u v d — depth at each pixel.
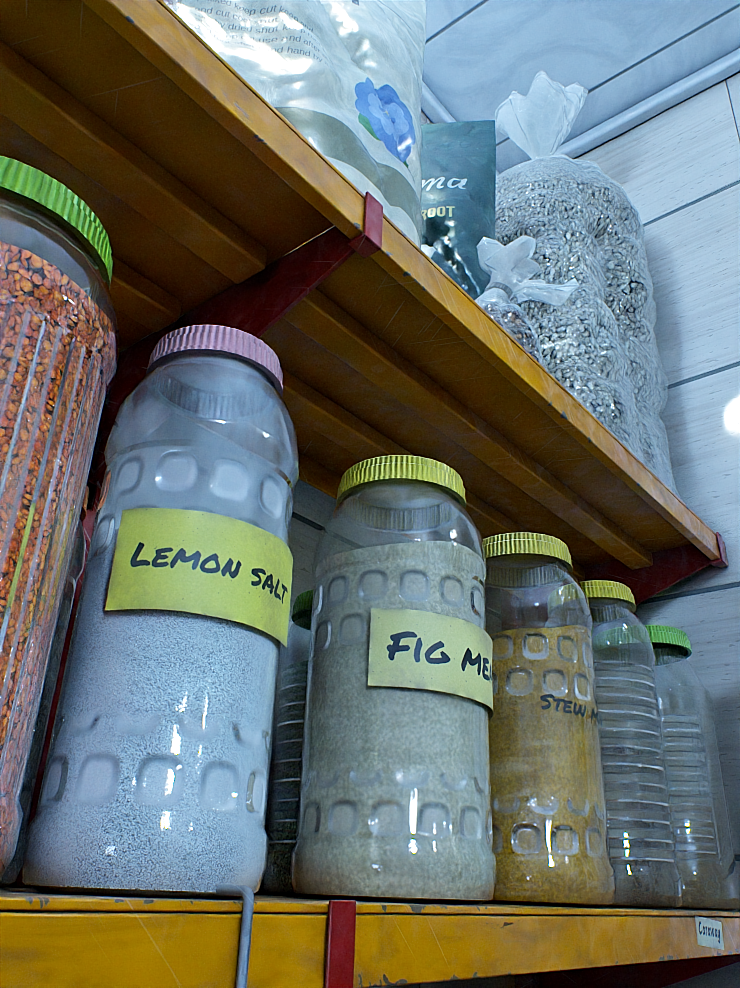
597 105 1.458
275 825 0.684
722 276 1.242
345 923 0.374
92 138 0.503
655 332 1.282
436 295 0.612
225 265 0.601
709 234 1.285
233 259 0.595
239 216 0.584
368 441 0.830
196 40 0.461
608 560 1.150
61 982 0.271
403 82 0.799
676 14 1.304
